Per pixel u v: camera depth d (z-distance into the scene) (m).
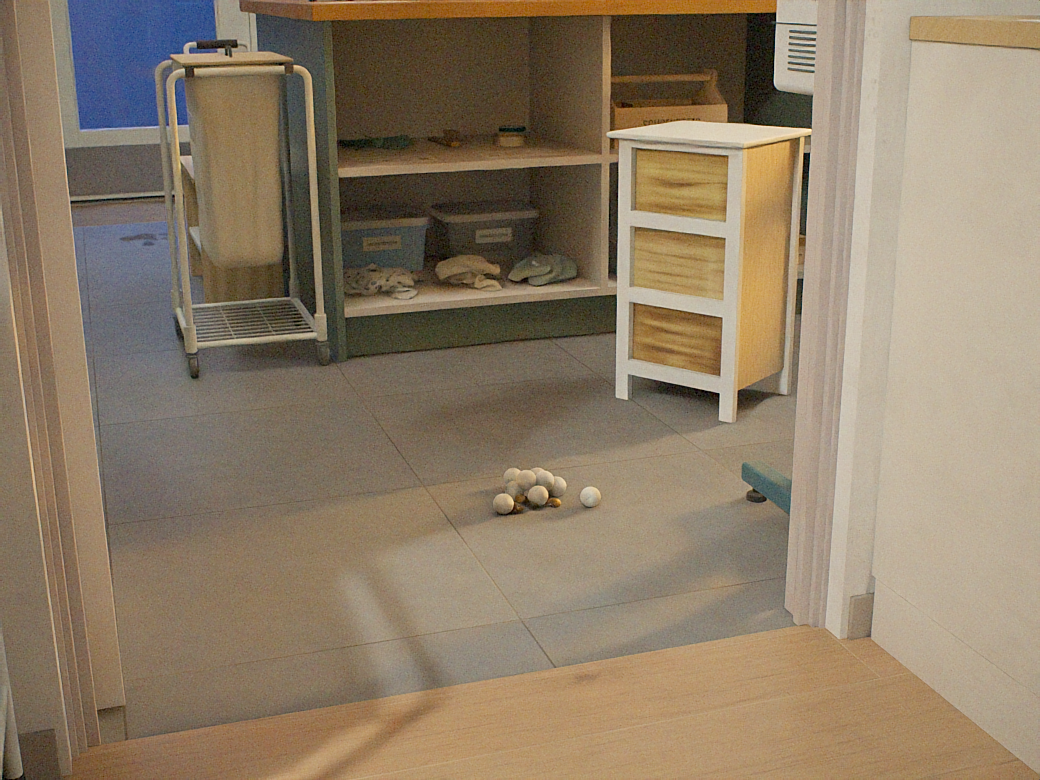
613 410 3.029
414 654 1.942
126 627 2.030
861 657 1.918
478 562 2.248
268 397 3.150
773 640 1.971
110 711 1.794
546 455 2.749
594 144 3.539
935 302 1.735
